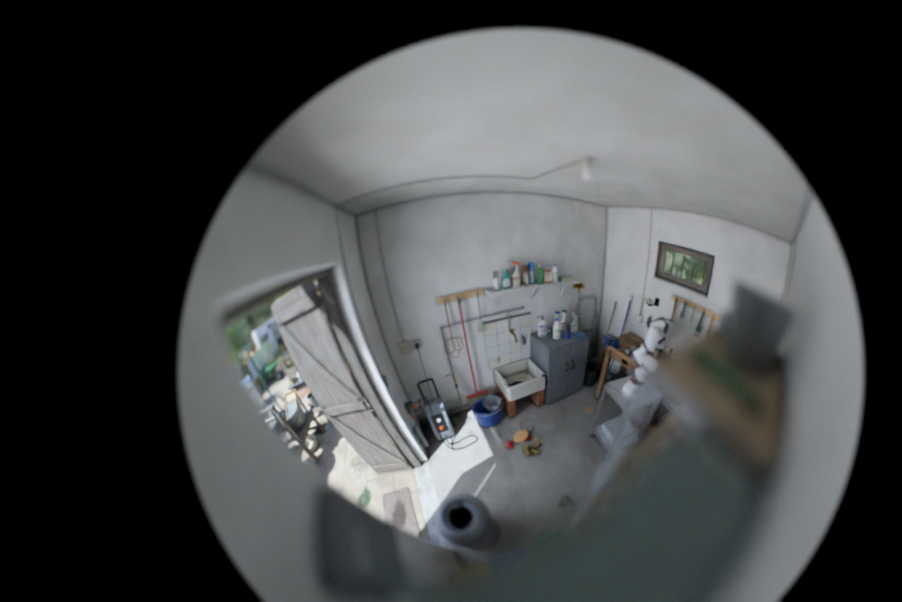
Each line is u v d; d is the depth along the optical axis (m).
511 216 1.722
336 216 0.710
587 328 3.039
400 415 1.697
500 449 2.264
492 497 1.794
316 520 0.273
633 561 0.135
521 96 0.223
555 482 1.903
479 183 1.189
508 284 2.006
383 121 0.196
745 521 0.112
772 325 0.235
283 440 0.280
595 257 2.418
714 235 1.064
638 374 1.631
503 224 1.741
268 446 0.214
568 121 0.357
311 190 0.343
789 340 0.333
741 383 0.284
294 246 0.365
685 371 0.362
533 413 2.691
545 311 2.542
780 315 0.206
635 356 1.602
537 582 0.133
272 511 0.142
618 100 0.176
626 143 0.435
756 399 0.240
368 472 1.899
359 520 0.393
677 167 0.480
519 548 0.166
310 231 0.459
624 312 2.556
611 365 2.869
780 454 0.147
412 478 1.918
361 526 0.384
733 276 1.070
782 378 0.308
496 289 1.959
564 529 0.181
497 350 2.518
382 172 0.557
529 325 2.538
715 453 0.215
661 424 0.753
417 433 1.992
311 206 0.405
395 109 0.164
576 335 2.516
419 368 2.162
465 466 2.082
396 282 1.592
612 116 0.270
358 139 0.223
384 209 1.162
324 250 0.632
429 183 0.958
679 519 0.158
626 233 1.998
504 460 2.145
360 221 1.108
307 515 0.250
